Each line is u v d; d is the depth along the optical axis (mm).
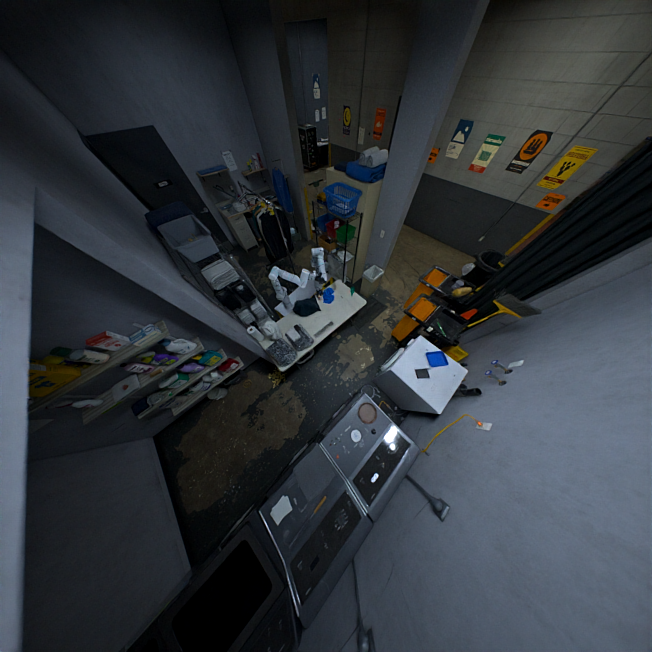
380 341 2909
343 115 4225
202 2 2082
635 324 893
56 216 565
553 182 2613
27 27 1613
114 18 1826
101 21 1796
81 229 615
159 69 2174
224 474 2012
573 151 2344
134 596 1265
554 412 876
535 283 1659
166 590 1408
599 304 1181
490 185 3121
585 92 2061
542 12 1967
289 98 2362
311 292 2698
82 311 940
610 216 1170
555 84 2160
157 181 2675
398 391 1943
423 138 1539
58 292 835
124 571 1305
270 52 2081
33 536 1112
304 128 5784
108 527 1387
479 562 671
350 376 2603
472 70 2530
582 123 2186
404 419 2286
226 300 1660
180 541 1693
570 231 1321
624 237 1130
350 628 855
